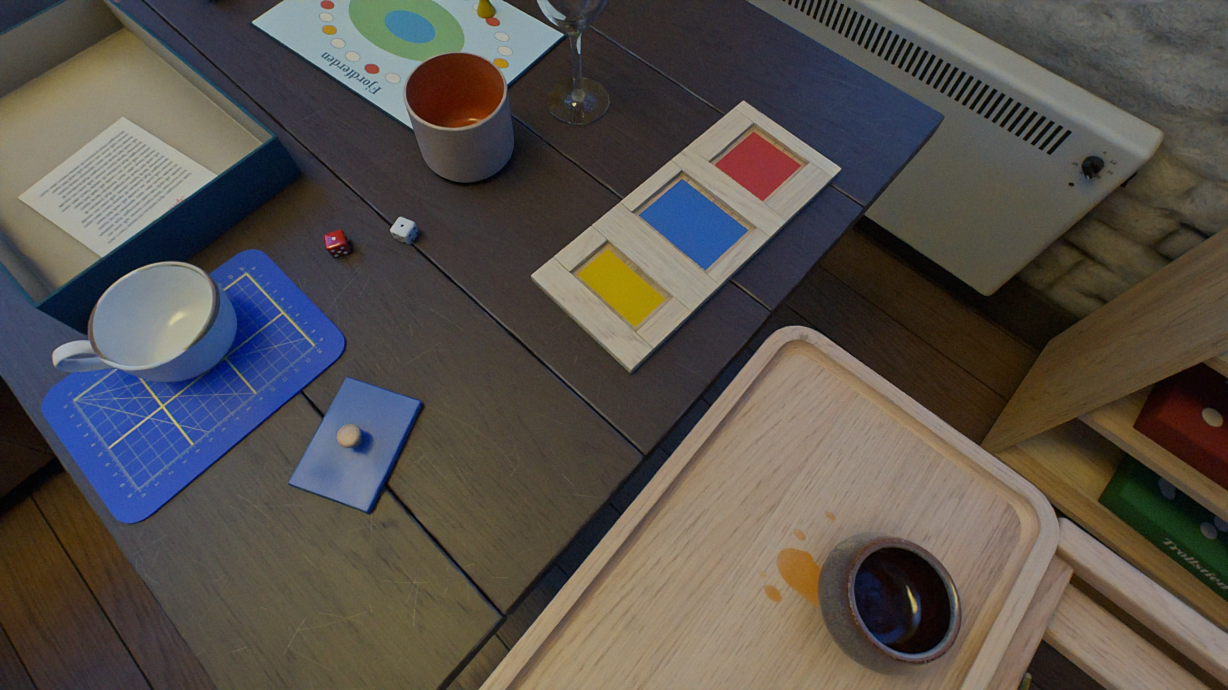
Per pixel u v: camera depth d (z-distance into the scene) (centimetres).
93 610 106.8
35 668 102.9
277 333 49.9
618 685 40.6
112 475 44.8
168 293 48.8
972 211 108.9
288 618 41.0
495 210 55.8
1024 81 89.5
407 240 53.3
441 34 65.4
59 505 114.6
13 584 108.5
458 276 52.8
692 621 42.3
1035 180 97.1
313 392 48.0
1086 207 94.4
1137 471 106.6
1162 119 89.1
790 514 45.5
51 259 52.8
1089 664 42.9
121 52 63.9
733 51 65.2
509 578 42.2
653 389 48.4
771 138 59.2
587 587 42.4
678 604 42.8
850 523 45.3
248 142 58.7
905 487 46.5
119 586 108.6
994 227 108.0
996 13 94.7
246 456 45.8
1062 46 91.6
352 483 44.3
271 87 62.3
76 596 107.8
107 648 104.3
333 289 52.1
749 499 46.0
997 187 102.5
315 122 60.3
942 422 47.7
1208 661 41.3
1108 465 112.9
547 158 58.6
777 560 44.1
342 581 42.1
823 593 40.3
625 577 43.5
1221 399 89.3
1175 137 89.5
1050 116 89.2
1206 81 82.4
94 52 63.8
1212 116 84.7
